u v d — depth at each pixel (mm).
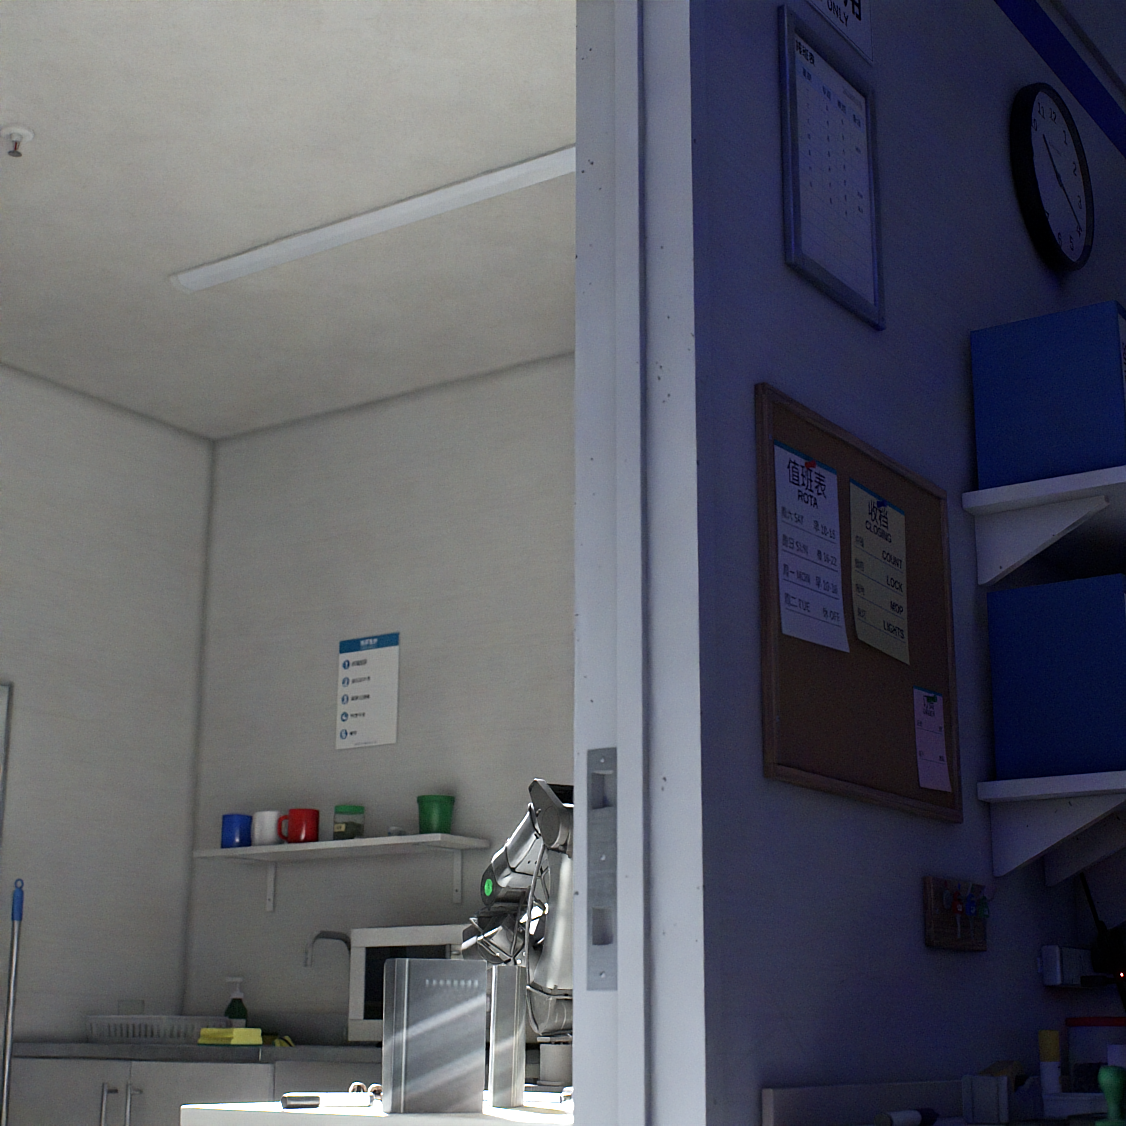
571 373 4676
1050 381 2368
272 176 3732
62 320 4491
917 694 2138
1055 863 2425
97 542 4979
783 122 2071
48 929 4655
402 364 4776
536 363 4751
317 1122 2102
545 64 3295
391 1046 2102
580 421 1867
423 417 4941
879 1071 1942
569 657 4488
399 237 4016
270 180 3749
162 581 5159
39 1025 4588
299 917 4816
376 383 4916
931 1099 2007
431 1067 2101
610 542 1812
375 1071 4271
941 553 2264
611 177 1912
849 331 2152
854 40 2287
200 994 4964
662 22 1917
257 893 4921
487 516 4736
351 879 4740
